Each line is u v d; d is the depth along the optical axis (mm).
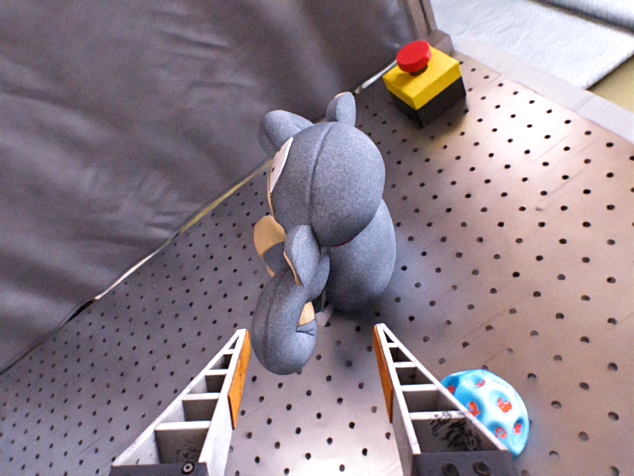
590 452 294
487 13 1635
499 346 356
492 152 459
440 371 368
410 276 429
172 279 603
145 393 517
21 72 442
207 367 167
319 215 288
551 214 393
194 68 510
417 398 151
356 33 567
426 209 461
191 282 581
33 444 564
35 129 481
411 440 127
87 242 600
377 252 375
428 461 120
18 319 629
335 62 583
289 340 328
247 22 499
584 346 328
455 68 483
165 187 601
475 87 518
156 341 554
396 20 581
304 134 309
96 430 528
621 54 1262
